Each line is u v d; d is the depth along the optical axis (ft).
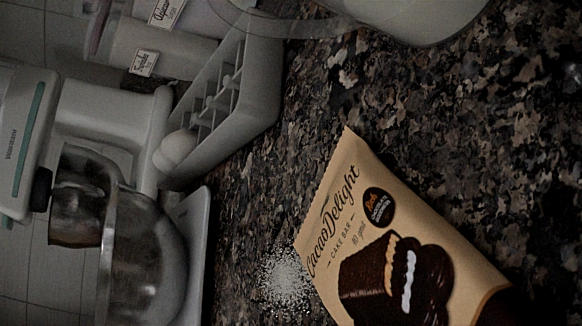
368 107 0.753
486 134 0.505
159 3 1.370
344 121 0.815
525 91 0.457
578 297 0.332
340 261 0.588
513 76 0.478
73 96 2.389
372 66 0.767
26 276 3.792
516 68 0.475
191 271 1.309
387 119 0.698
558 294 0.358
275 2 1.320
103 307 1.499
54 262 4.011
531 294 0.390
